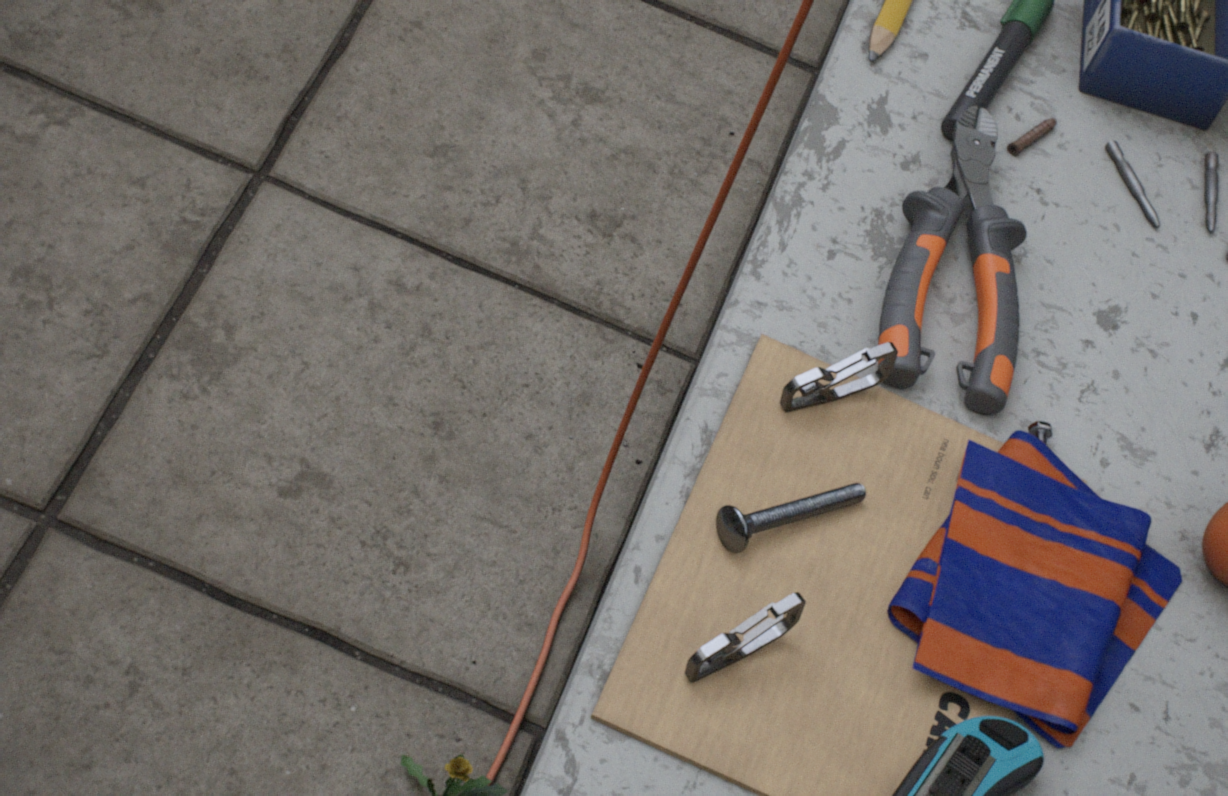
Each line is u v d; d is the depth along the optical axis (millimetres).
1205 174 1379
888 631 1136
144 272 2378
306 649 2176
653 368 2466
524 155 2594
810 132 1322
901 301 1239
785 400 1188
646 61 2726
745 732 1084
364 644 2195
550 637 2238
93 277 2359
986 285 1261
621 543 2338
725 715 1086
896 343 1223
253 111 2534
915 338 1226
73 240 2378
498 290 2475
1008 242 1282
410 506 2293
